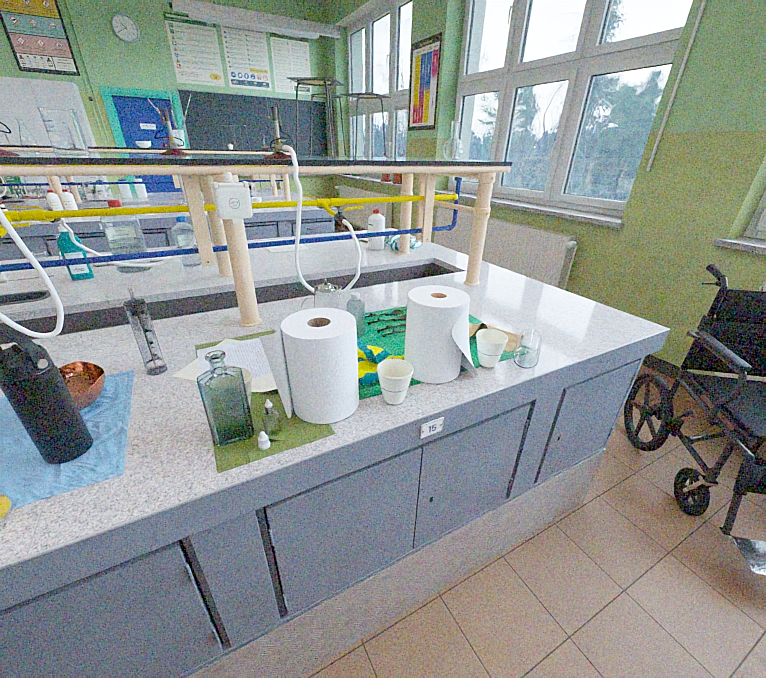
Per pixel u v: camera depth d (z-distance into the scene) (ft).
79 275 4.896
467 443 3.137
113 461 2.133
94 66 16.214
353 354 2.366
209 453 2.208
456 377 3.008
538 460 3.986
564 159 10.202
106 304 4.332
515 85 11.055
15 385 1.835
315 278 5.469
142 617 2.220
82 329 4.326
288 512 2.437
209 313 4.045
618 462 6.053
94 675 2.237
